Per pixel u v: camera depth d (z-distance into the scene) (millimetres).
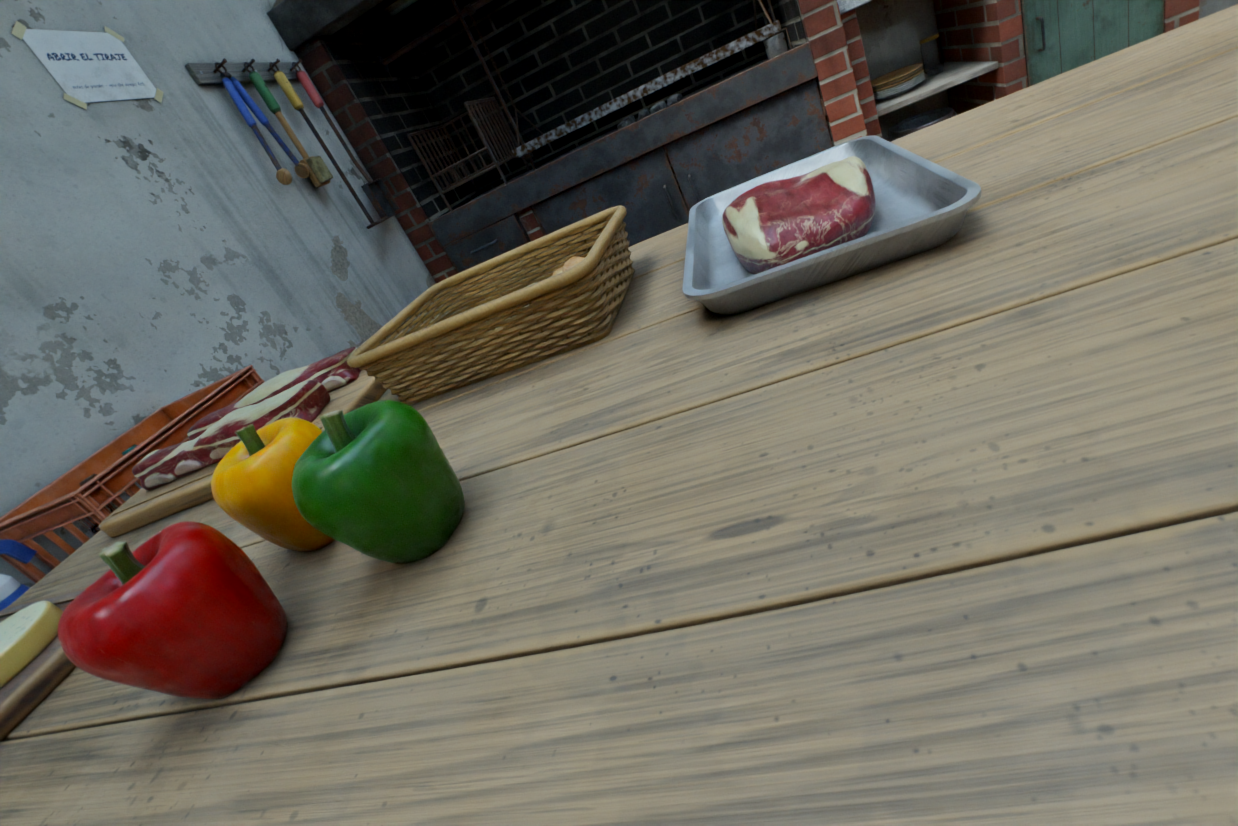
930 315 306
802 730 157
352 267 1994
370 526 281
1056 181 376
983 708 142
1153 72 472
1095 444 193
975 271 324
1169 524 163
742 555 222
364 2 1925
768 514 234
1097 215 318
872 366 290
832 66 1901
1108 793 118
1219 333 209
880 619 175
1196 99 391
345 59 2122
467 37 2560
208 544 274
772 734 160
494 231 2333
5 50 1132
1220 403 184
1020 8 1900
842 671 167
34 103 1157
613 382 407
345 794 204
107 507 1072
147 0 1499
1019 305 281
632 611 222
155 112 1427
